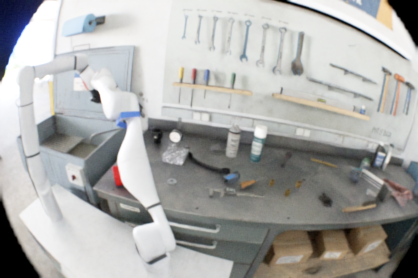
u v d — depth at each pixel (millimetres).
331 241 1263
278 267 1195
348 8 934
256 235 844
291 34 1084
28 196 1490
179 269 677
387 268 1111
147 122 1454
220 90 1228
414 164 1214
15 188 1481
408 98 1056
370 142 1300
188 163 1089
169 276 556
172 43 1181
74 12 1082
